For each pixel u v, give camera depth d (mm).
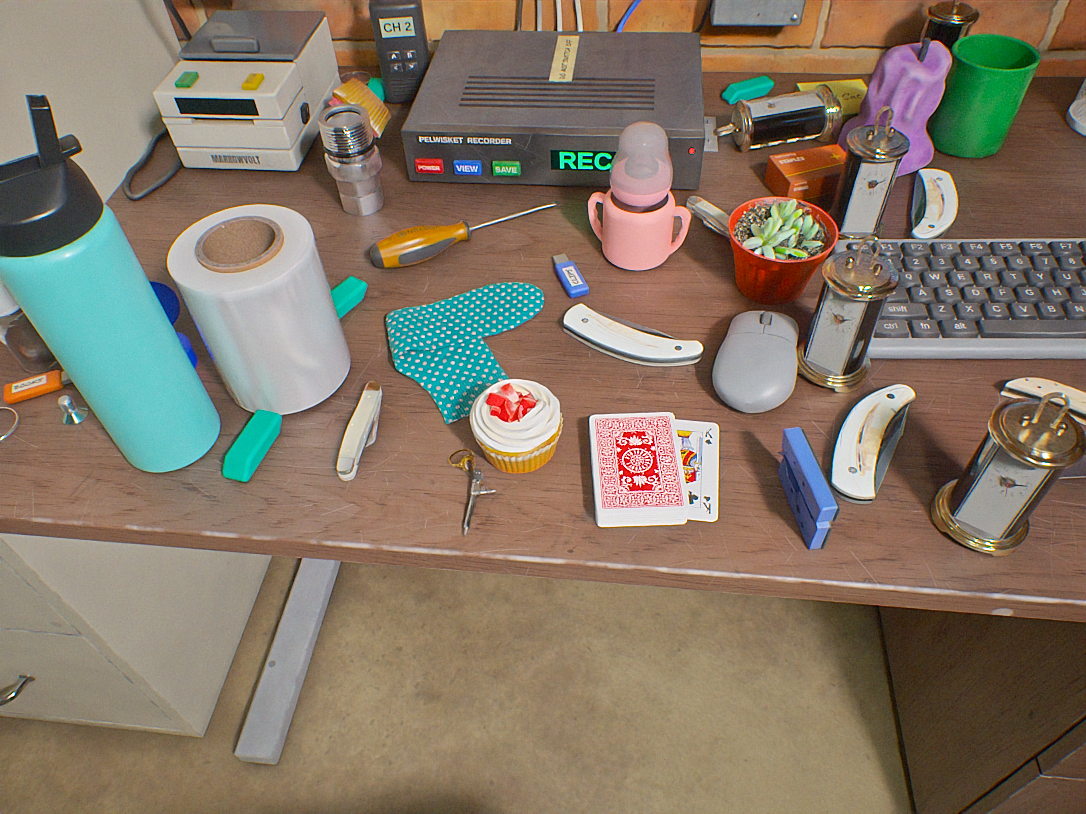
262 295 541
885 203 710
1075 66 933
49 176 442
